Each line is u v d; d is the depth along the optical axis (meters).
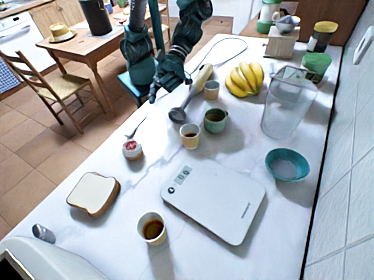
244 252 0.415
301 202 0.469
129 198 0.530
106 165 0.616
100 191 0.527
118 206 0.519
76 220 0.507
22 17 2.570
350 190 0.325
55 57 1.994
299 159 0.507
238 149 0.595
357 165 0.335
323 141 0.577
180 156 0.604
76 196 0.525
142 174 0.577
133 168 0.595
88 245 0.462
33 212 0.538
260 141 0.605
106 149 0.661
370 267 0.215
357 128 0.396
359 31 0.725
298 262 0.392
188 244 0.438
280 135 0.611
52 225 0.506
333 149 0.492
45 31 2.845
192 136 0.628
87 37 1.830
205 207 0.471
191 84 0.776
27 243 0.297
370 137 0.329
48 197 0.564
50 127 2.199
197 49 3.050
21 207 1.563
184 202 0.486
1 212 1.555
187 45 0.630
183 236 0.450
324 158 0.538
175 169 0.574
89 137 2.012
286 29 0.837
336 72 0.789
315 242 0.381
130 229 0.475
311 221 0.474
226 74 0.877
